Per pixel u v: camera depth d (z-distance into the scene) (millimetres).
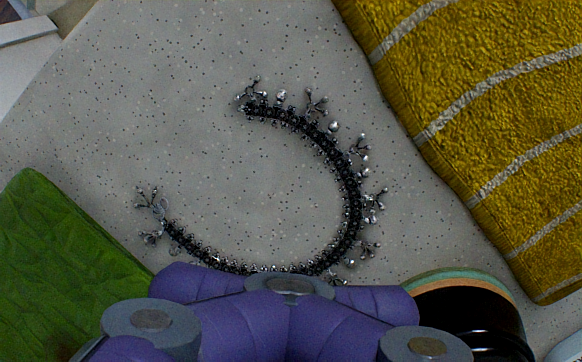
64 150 279
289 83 250
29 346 344
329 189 272
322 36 239
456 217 271
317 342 99
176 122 265
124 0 239
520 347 226
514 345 226
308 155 265
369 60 237
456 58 229
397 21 225
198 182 278
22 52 970
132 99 262
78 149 277
